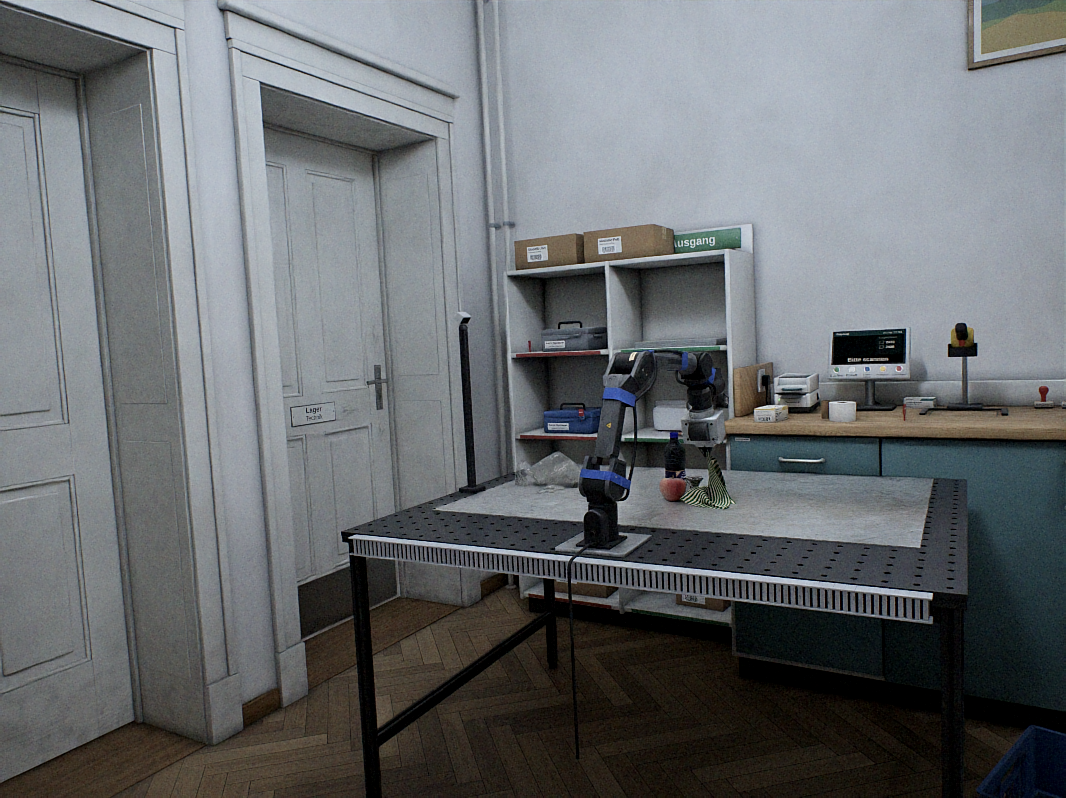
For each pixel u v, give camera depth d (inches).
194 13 95.08
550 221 141.91
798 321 121.33
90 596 98.22
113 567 100.77
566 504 83.66
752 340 122.37
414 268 139.82
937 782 80.94
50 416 94.68
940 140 109.27
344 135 129.85
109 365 99.08
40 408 93.36
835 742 89.63
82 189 97.48
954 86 107.81
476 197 145.90
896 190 112.67
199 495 94.77
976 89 106.53
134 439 98.06
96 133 95.98
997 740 88.35
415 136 132.71
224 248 98.67
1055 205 103.21
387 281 143.45
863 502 77.72
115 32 85.91
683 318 129.38
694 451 130.55
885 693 98.10
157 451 95.64
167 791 86.44
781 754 87.69
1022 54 103.01
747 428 100.74
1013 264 106.22
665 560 62.20
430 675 113.14
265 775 88.70
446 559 69.76
